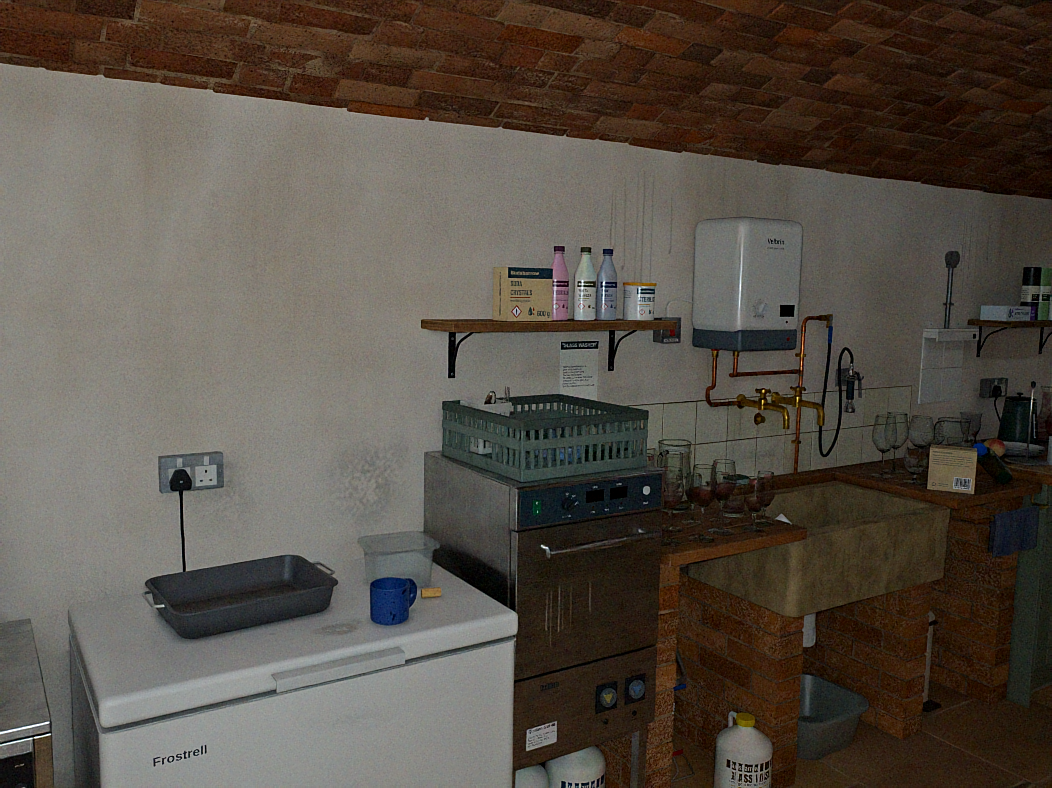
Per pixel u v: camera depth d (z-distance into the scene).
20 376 1.978
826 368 3.394
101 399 2.072
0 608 2.006
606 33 2.281
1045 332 4.261
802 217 3.273
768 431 3.290
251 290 2.230
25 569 2.025
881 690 3.183
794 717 2.786
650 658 2.365
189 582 1.990
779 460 3.340
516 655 2.124
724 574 2.881
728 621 2.888
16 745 1.477
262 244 2.232
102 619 1.874
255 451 2.279
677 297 2.989
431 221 2.474
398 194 2.413
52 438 2.026
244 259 2.212
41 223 1.969
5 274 1.942
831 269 3.389
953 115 3.155
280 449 2.313
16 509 2.002
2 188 1.922
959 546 3.476
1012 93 3.061
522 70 2.351
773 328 2.901
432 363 2.523
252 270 2.226
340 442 2.400
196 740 1.609
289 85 2.183
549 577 2.152
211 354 2.194
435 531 2.446
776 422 3.308
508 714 1.978
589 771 2.419
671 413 3.023
